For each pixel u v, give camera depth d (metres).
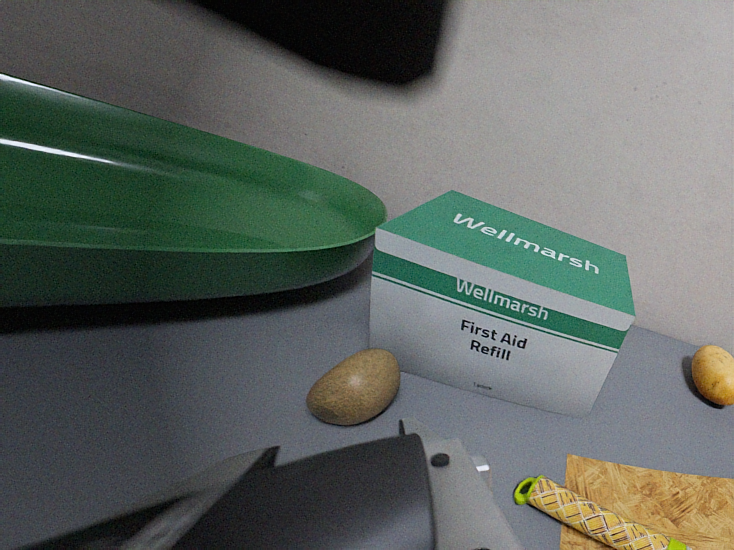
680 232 0.454
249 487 0.050
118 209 0.232
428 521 0.054
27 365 0.163
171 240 0.226
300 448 0.157
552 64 0.324
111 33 0.266
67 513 0.133
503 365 0.247
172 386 0.165
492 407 0.251
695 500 0.272
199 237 0.235
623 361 0.407
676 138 0.395
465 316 0.220
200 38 0.268
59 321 0.179
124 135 0.240
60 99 0.231
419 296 0.203
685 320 0.521
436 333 0.219
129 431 0.150
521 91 0.330
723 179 0.431
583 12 0.305
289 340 0.199
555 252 0.283
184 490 0.097
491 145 0.349
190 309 0.196
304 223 0.271
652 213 0.433
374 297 0.193
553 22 0.303
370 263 0.299
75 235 0.212
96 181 0.234
